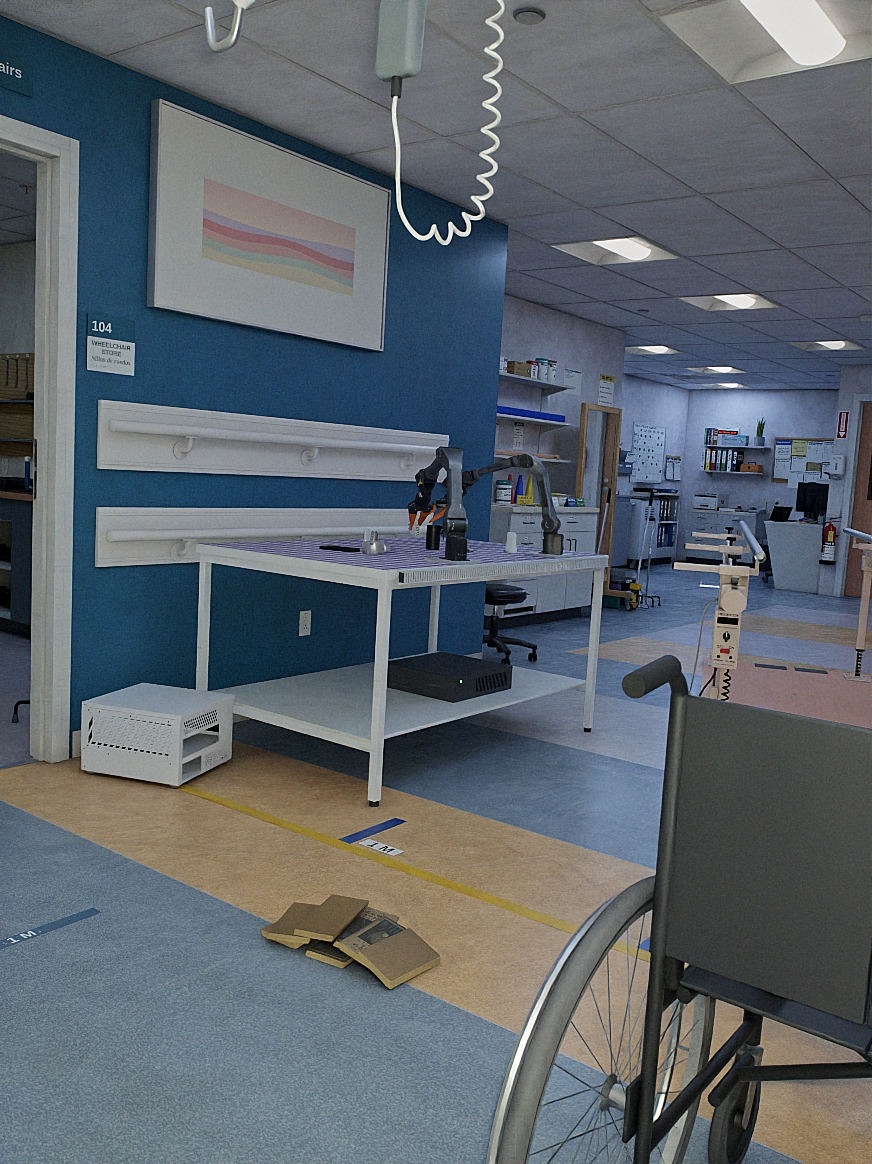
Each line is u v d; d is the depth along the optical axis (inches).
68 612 142.86
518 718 185.54
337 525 185.04
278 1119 68.96
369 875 110.77
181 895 103.02
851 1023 49.08
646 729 182.90
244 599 169.88
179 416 154.00
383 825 126.32
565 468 343.73
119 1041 76.97
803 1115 72.76
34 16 126.62
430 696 158.59
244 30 127.13
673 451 570.91
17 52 128.46
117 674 151.21
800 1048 81.46
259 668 174.46
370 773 132.75
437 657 171.32
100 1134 66.41
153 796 132.12
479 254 211.73
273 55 133.95
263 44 131.09
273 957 91.32
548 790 144.25
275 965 89.89
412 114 153.90
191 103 150.29
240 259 159.10
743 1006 50.34
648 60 128.99
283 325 167.95
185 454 155.31
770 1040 82.38
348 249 178.20
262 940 94.41
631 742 173.25
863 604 231.17
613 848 123.11
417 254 195.69
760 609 372.22
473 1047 78.92
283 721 142.41
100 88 138.22
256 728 168.24
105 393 144.19
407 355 196.71
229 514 163.98
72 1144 65.30
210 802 131.10
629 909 50.67
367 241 181.88
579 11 116.52
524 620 299.39
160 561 154.22
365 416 188.96
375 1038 79.37
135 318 146.75
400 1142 67.33
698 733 50.11
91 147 138.14
